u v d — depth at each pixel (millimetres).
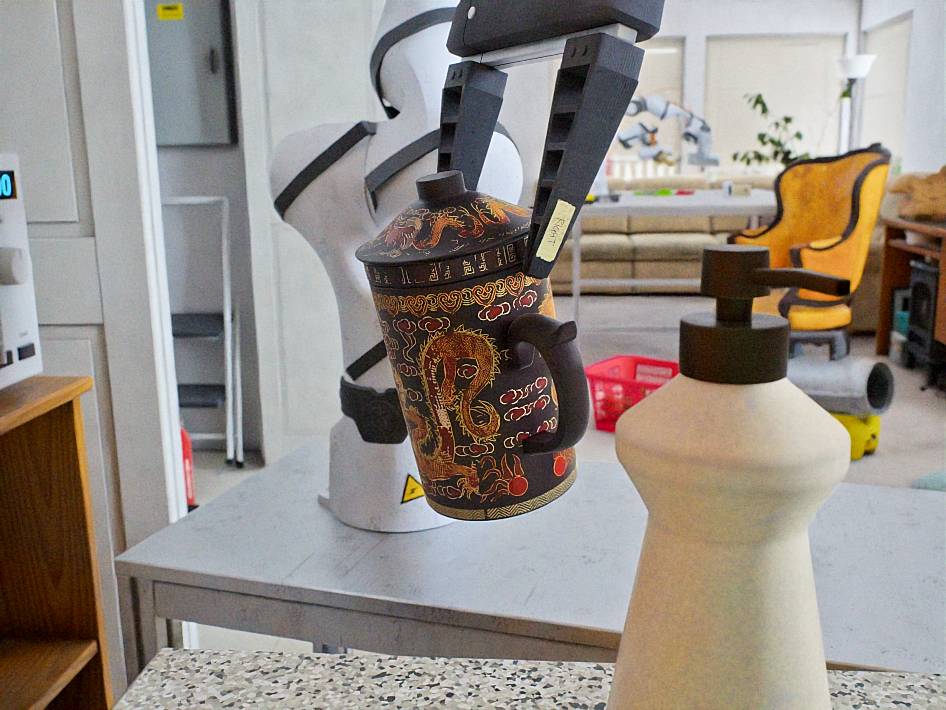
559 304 7023
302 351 3289
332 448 950
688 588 266
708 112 7963
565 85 374
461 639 751
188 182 3432
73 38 1213
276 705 352
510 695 356
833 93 7839
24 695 1055
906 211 4804
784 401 259
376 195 846
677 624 268
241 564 830
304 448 1160
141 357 1296
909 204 4788
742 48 7831
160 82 3275
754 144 7982
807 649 269
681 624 267
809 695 269
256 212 3190
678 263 7218
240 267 3480
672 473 253
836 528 887
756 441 248
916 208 4718
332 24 3058
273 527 913
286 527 912
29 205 1256
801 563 268
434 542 871
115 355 1296
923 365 4598
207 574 817
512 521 918
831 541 858
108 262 1269
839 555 828
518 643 735
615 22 355
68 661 1126
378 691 360
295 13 3053
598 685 362
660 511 268
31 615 1179
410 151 827
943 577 781
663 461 255
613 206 4757
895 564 808
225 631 2238
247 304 3508
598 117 361
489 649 744
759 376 258
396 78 896
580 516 927
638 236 7617
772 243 4529
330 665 379
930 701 347
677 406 264
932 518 906
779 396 260
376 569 816
